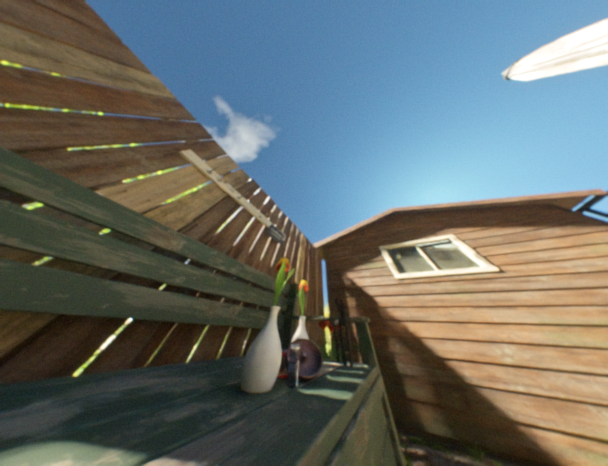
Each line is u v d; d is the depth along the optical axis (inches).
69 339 11.51
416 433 31.36
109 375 9.75
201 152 31.06
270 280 30.38
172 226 20.98
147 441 4.59
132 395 7.34
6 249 10.68
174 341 16.83
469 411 30.66
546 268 42.49
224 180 33.14
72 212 11.62
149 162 21.32
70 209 11.58
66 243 10.88
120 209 14.13
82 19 20.26
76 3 20.31
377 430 12.23
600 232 43.72
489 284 45.04
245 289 23.89
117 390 7.85
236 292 22.20
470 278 48.15
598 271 38.03
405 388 36.35
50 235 10.43
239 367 13.89
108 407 6.22
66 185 11.82
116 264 12.66
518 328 36.29
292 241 56.29
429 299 48.48
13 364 9.59
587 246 42.55
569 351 31.14
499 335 36.64
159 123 24.95
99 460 3.87
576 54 25.00
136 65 25.02
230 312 20.22
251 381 8.76
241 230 33.37
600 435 24.23
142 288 13.53
